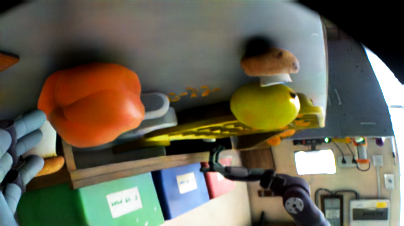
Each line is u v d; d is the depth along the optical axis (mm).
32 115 119
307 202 549
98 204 471
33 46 104
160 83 247
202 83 263
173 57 173
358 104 1054
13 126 109
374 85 911
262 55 138
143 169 533
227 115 382
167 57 171
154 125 392
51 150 258
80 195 440
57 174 414
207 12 96
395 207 1337
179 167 691
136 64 179
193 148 1054
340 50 929
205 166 821
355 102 1061
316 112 293
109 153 886
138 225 554
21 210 570
